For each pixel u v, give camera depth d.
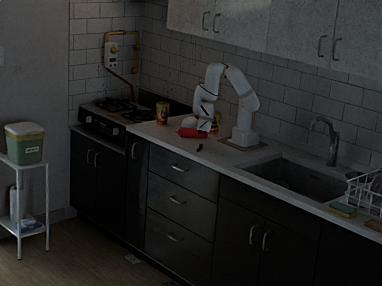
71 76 4.132
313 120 3.099
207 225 3.373
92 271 3.811
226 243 3.285
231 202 3.206
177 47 4.174
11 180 4.057
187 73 4.143
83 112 4.179
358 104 3.221
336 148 3.281
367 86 3.166
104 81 4.324
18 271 3.750
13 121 3.947
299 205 2.851
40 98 4.032
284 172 3.490
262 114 3.716
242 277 3.237
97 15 4.135
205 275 3.453
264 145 3.552
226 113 3.936
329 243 2.786
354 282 2.720
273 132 3.668
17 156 3.706
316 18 2.942
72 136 4.248
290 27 3.062
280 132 3.636
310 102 3.443
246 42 3.288
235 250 3.243
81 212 4.323
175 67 4.222
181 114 4.249
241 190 3.139
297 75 3.479
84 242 4.148
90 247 4.090
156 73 4.380
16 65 3.852
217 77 3.371
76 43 4.086
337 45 2.881
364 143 3.233
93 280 3.716
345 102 3.277
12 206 3.963
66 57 4.077
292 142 3.575
